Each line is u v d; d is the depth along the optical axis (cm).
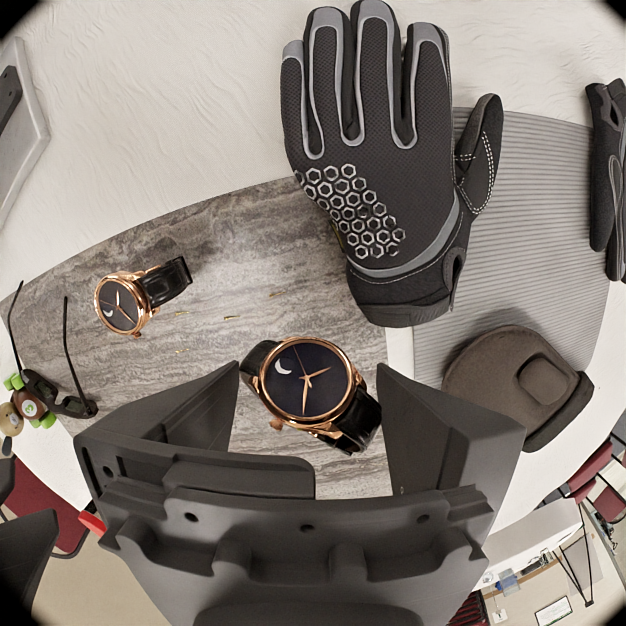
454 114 15.5
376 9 10.5
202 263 19.8
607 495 111.2
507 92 14.6
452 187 15.1
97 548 75.2
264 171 17.5
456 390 22.5
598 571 84.8
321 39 11.7
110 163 16.0
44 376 24.2
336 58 12.3
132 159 16.2
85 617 37.7
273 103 15.5
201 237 19.0
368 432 11.2
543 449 34.0
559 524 87.0
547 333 23.5
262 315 21.7
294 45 12.3
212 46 13.0
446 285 17.2
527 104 14.8
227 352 23.0
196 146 16.4
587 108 13.8
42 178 15.3
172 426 6.5
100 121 14.3
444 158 14.5
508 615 145.4
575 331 23.7
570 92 13.5
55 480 37.0
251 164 17.3
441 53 11.8
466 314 22.1
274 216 18.7
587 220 18.5
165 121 15.3
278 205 18.4
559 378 21.6
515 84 14.1
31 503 46.2
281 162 17.3
